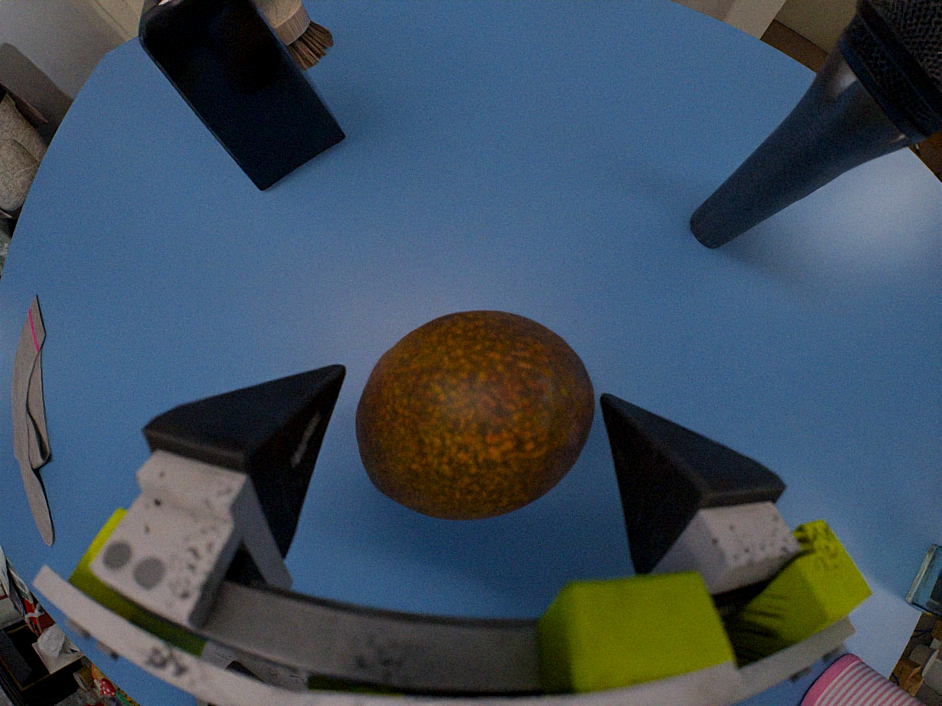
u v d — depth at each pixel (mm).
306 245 178
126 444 175
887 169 164
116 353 181
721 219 141
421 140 181
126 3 295
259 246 180
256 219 182
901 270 156
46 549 172
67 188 208
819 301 160
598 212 172
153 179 194
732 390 159
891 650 116
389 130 183
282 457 69
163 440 51
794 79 176
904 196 161
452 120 181
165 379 177
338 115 186
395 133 182
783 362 159
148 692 154
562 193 174
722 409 159
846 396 153
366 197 179
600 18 187
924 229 157
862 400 152
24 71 285
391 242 176
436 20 192
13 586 446
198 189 188
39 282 199
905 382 149
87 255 193
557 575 156
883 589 131
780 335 160
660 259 168
